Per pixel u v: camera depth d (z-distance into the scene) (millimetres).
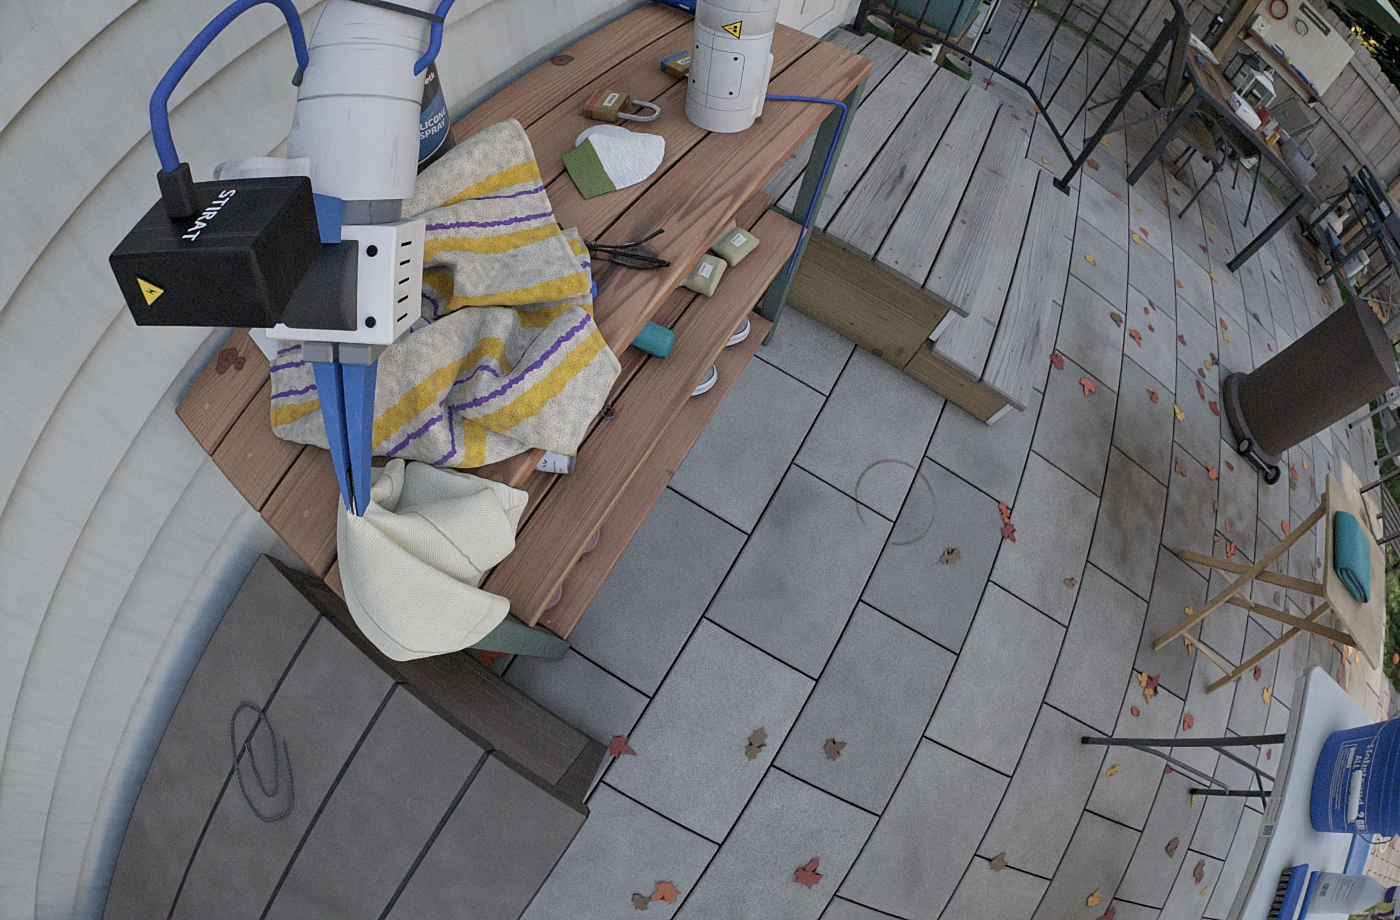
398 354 377
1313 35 1657
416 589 361
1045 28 3028
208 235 117
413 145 236
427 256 418
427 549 368
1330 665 1329
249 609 571
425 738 554
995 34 2728
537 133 605
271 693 537
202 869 406
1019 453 1499
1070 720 1212
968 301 1226
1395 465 1957
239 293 127
